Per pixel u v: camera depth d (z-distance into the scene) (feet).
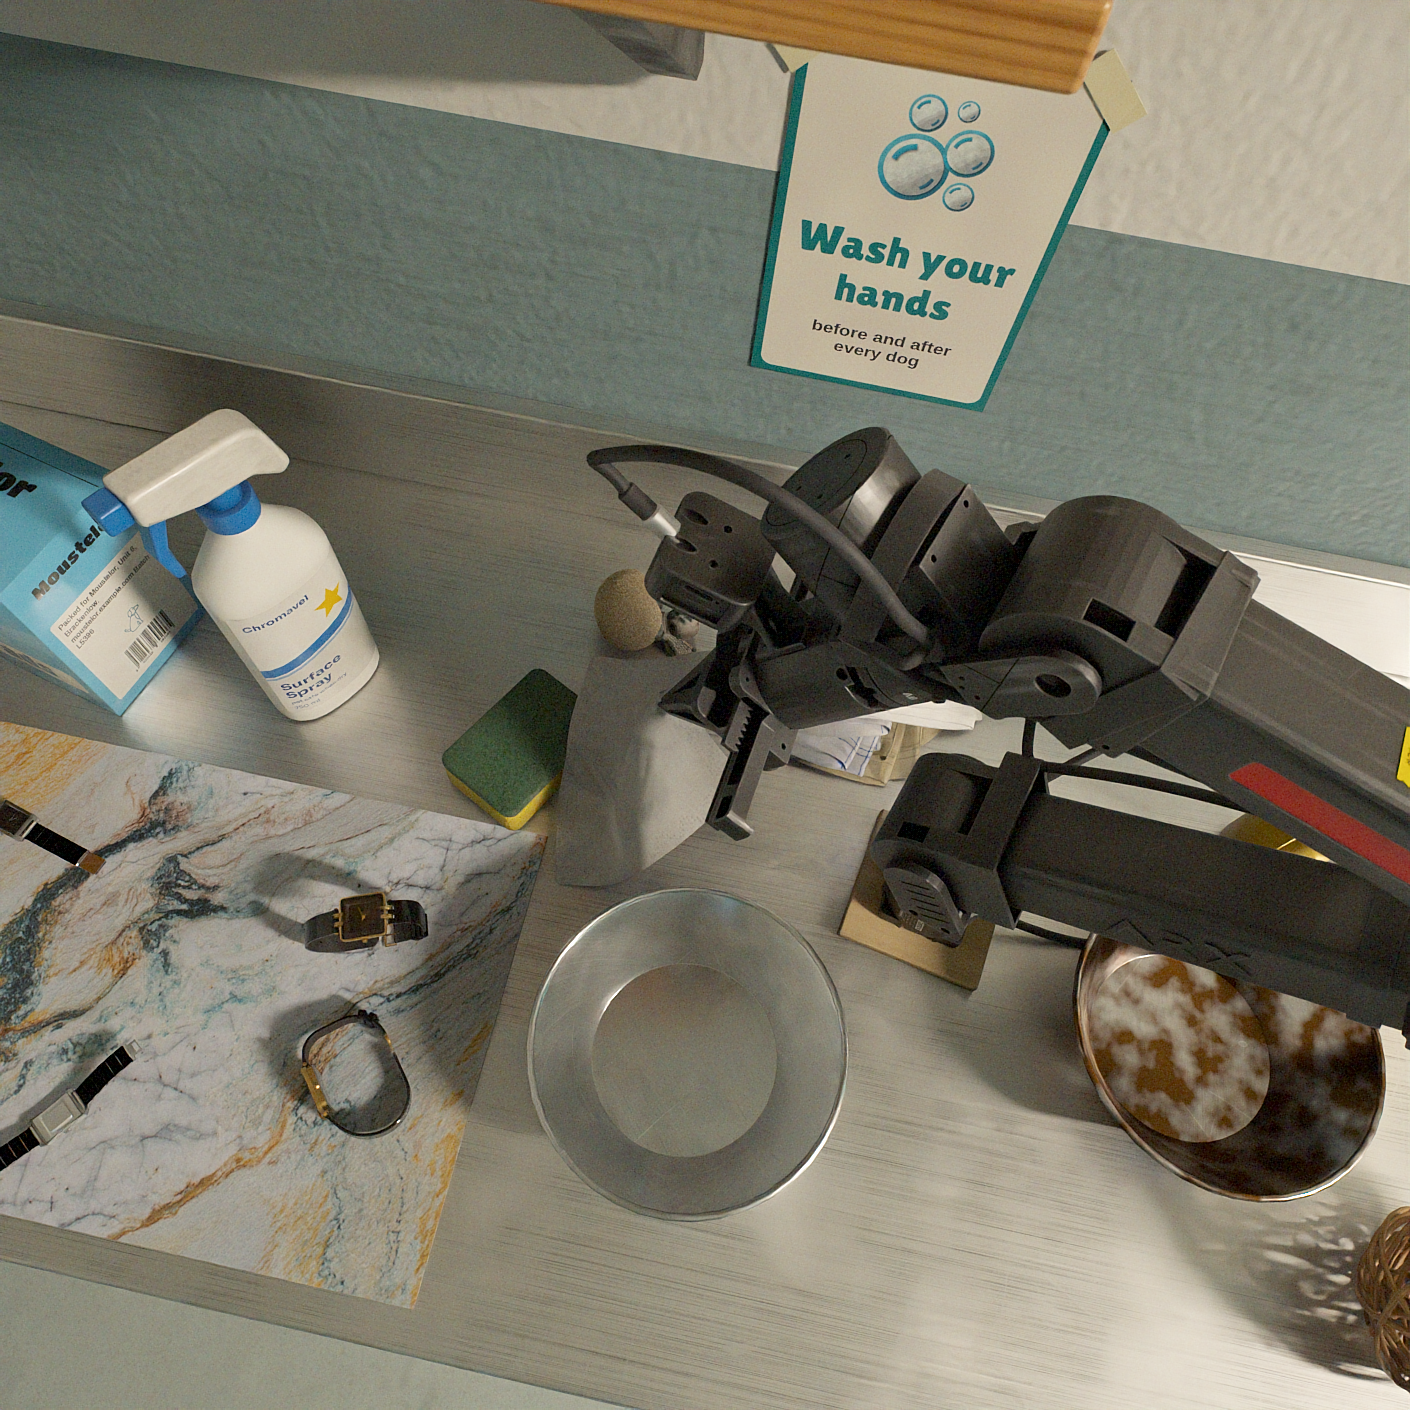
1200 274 1.732
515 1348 1.776
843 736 2.288
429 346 2.254
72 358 2.439
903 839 1.760
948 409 2.113
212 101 1.819
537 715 2.208
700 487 2.394
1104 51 1.457
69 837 2.134
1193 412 1.993
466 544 2.530
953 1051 2.040
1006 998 2.093
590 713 2.210
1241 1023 2.082
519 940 2.095
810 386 2.133
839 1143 1.952
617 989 2.042
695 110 1.655
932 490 1.214
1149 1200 1.935
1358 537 2.200
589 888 2.152
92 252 2.207
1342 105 1.456
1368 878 1.198
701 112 1.656
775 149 1.687
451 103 1.730
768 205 1.780
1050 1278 1.867
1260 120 1.496
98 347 2.383
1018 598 1.156
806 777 2.293
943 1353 1.805
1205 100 1.487
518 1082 1.972
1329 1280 1.889
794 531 1.235
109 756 2.220
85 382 2.511
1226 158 1.554
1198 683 1.081
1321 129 1.490
